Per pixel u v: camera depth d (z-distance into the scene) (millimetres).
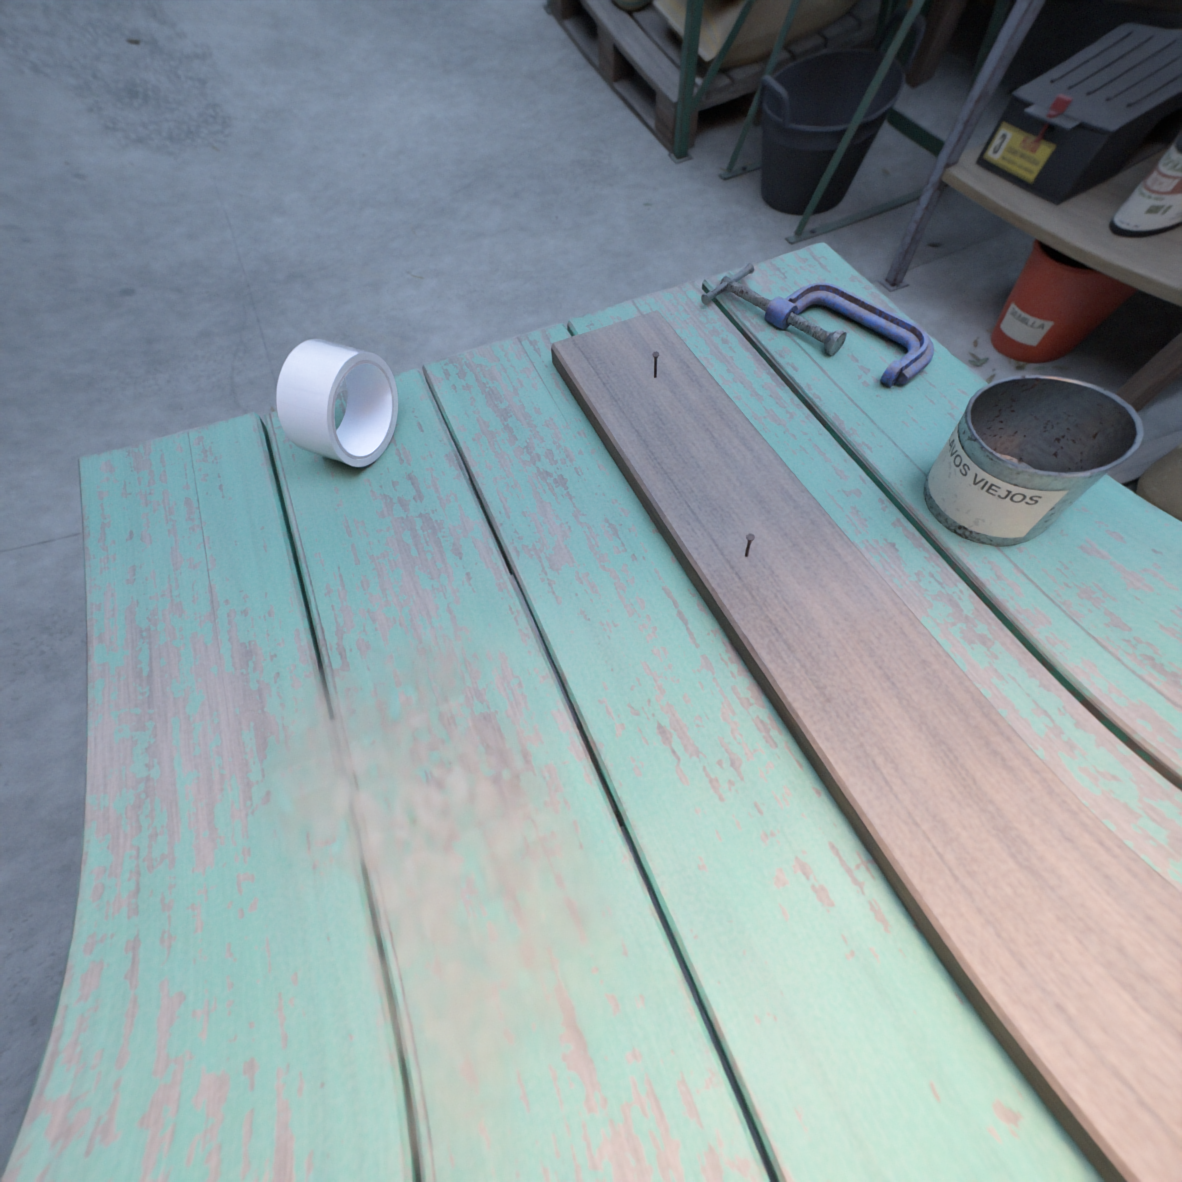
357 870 396
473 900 383
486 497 548
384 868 394
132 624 496
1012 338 1685
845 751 395
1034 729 422
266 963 372
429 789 417
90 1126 348
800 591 456
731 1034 344
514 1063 342
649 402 565
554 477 557
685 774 416
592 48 2748
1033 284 1590
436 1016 354
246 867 399
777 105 2110
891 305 654
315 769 428
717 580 464
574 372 590
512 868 391
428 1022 353
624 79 2616
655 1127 327
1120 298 1565
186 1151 338
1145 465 1342
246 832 410
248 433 601
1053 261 1533
